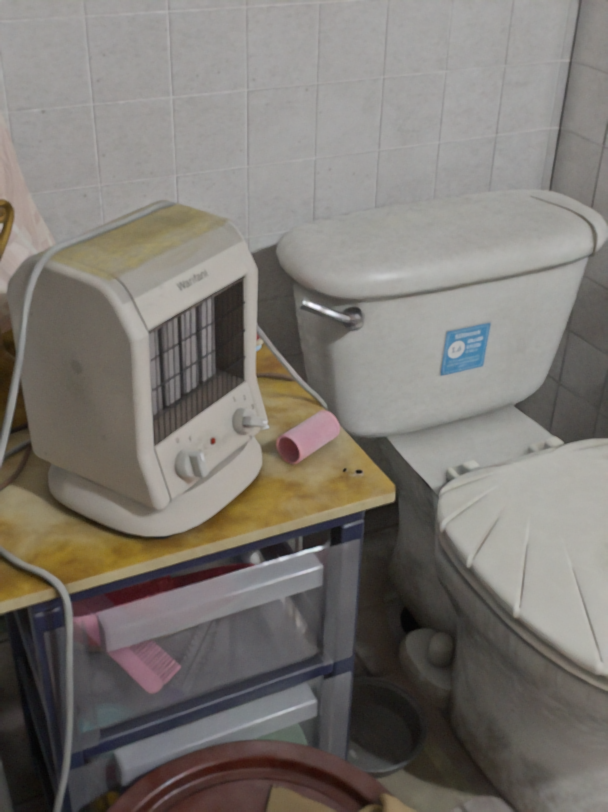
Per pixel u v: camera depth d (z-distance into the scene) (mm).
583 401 1735
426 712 1474
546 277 1387
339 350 1325
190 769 936
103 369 790
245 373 921
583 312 1684
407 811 874
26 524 883
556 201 1452
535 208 1422
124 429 809
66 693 870
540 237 1342
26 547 856
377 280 1246
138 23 1257
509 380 1472
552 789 1275
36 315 807
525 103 1585
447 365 1389
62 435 861
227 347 876
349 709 1094
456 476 1335
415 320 1319
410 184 1563
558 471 1293
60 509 902
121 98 1294
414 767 1390
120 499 860
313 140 1449
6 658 1548
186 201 1407
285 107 1403
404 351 1343
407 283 1259
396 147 1520
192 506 867
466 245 1304
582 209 1430
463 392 1440
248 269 866
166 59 1295
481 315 1367
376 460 1835
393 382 1369
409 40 1438
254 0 1308
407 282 1258
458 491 1257
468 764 1398
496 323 1389
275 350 1016
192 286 809
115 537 870
